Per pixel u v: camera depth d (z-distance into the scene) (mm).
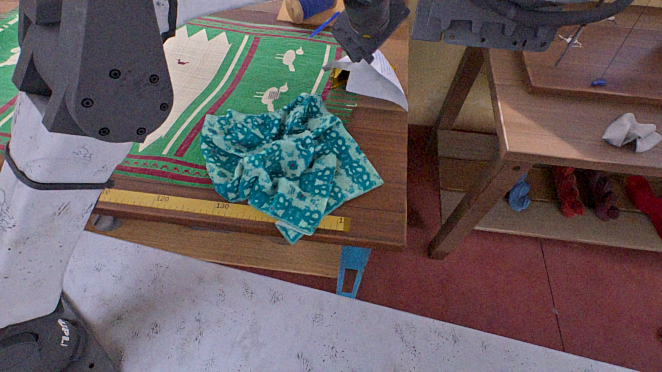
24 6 213
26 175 229
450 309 1223
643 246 1159
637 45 838
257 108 646
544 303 1243
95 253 458
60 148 219
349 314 425
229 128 580
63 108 204
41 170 226
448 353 404
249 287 439
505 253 1343
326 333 412
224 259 1087
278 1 842
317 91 674
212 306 425
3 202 240
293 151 543
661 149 695
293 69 708
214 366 390
